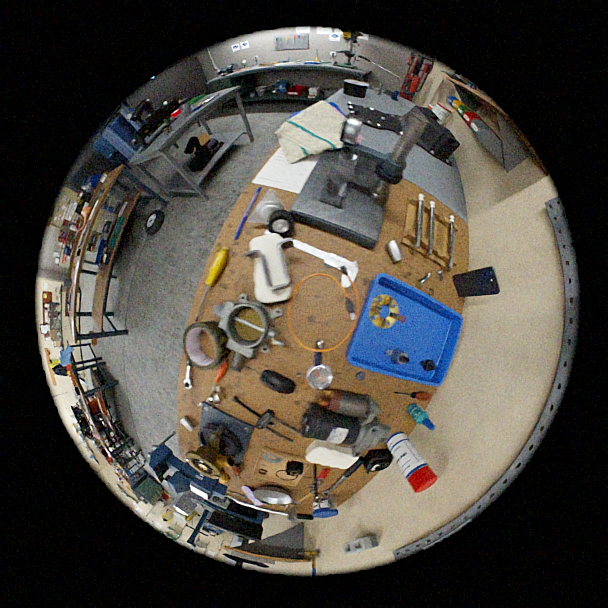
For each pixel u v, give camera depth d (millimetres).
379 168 233
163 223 1293
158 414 1208
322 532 206
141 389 1220
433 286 352
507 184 130
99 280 829
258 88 1047
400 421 339
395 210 360
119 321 1254
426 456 228
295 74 824
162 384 1226
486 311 259
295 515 266
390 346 343
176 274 1268
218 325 334
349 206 319
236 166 1309
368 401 290
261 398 344
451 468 132
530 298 115
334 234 357
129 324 1252
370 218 318
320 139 307
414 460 209
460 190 365
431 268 354
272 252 315
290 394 344
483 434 120
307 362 347
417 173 366
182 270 1268
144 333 1248
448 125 331
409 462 212
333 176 322
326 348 348
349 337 349
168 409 1214
